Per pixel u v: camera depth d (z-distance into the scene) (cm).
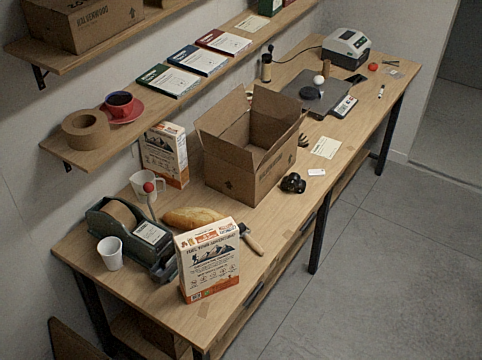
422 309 269.1
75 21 128.2
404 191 337.7
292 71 284.0
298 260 293.9
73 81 165.2
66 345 201.4
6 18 135.8
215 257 158.5
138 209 179.6
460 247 301.2
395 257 295.5
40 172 168.5
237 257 164.3
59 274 198.5
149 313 166.4
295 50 302.5
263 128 223.0
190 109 233.6
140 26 147.5
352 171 323.4
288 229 194.3
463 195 334.8
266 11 231.7
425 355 249.3
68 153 158.5
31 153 161.9
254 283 175.5
